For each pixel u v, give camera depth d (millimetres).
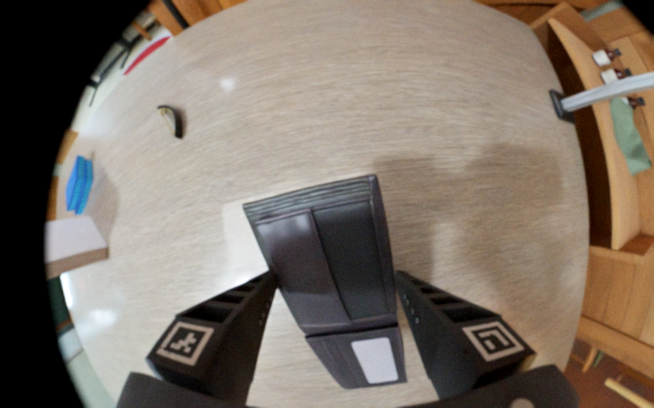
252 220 90
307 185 203
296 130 191
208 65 143
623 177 248
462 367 54
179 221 174
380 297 120
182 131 156
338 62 185
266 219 89
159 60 101
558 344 330
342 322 123
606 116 219
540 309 294
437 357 69
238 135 177
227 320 53
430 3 184
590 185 467
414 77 205
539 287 285
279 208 90
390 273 114
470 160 232
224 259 193
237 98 168
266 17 144
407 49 196
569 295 311
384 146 212
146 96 116
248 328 65
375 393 252
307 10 156
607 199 411
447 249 241
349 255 104
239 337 57
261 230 91
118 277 146
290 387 228
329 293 111
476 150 232
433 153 223
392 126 210
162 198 162
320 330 136
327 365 151
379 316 129
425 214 230
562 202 275
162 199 162
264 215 88
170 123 147
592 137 397
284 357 221
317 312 118
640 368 239
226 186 184
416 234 231
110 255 137
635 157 223
